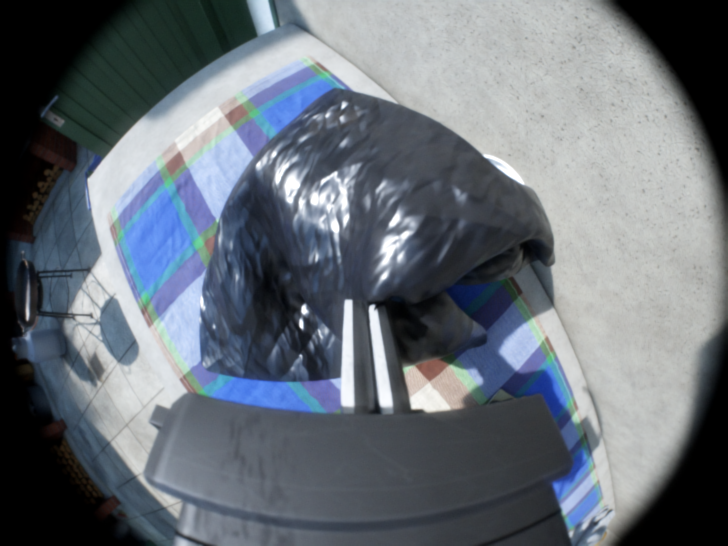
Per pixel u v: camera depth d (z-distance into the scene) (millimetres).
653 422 129
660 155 63
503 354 238
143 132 222
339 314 131
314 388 220
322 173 133
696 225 55
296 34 251
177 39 504
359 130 132
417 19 138
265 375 214
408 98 240
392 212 103
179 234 219
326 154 134
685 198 57
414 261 96
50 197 1035
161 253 216
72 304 1073
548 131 133
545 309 247
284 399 217
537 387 239
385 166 113
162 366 207
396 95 251
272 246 199
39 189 896
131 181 217
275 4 237
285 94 240
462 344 150
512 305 242
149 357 206
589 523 227
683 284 78
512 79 125
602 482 241
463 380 232
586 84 81
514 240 101
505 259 142
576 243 174
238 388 214
